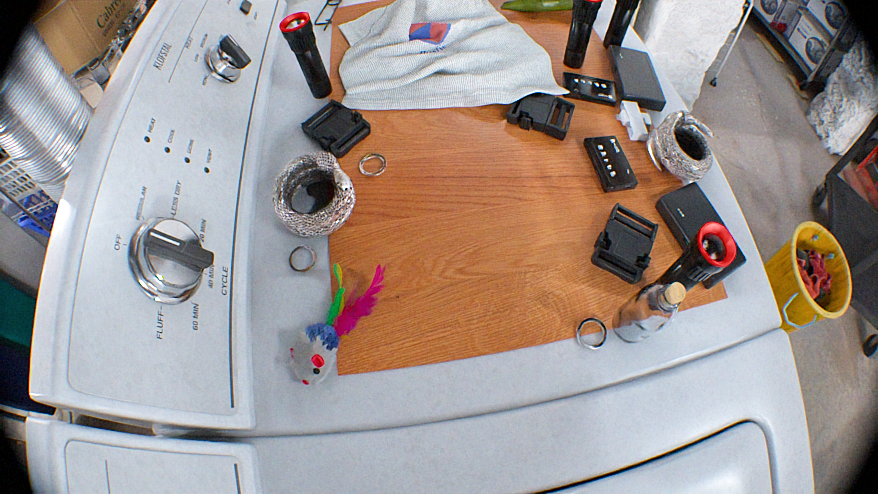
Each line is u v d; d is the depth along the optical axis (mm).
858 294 1072
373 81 499
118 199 280
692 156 460
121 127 295
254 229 431
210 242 364
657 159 444
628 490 301
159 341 281
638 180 443
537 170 450
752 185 1525
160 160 332
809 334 1217
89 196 255
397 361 368
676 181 443
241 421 325
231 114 437
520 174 449
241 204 416
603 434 329
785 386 327
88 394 208
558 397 352
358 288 398
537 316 381
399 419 347
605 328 370
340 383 361
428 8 561
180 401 278
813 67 1699
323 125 465
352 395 356
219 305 351
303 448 331
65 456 167
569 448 326
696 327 369
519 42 542
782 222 1441
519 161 456
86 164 266
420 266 406
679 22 1164
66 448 171
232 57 429
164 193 329
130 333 259
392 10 570
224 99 432
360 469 323
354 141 463
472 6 567
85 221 247
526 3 562
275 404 352
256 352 373
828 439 1013
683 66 1399
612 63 514
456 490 314
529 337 373
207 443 284
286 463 324
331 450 331
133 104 311
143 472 219
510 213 428
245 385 345
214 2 448
